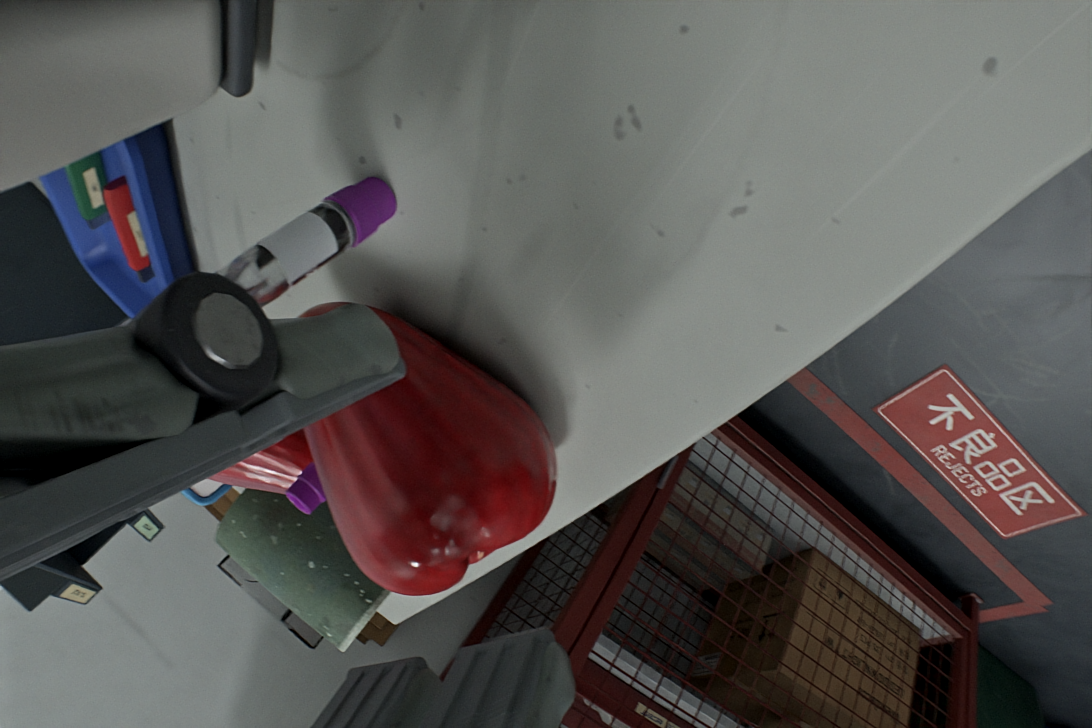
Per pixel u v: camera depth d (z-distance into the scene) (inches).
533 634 3.42
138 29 3.17
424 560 4.50
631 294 4.40
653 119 3.37
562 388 5.62
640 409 5.21
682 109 3.23
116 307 11.44
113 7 2.99
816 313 3.63
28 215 11.46
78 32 2.87
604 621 28.26
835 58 2.56
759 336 4.01
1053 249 23.54
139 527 15.97
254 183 6.16
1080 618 36.55
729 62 2.89
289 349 2.37
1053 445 29.67
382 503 4.50
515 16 3.34
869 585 42.32
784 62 2.73
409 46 3.89
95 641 33.26
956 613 39.29
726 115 3.11
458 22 3.56
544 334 5.24
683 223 3.75
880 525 42.68
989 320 27.85
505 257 4.85
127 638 34.34
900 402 34.72
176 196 7.30
